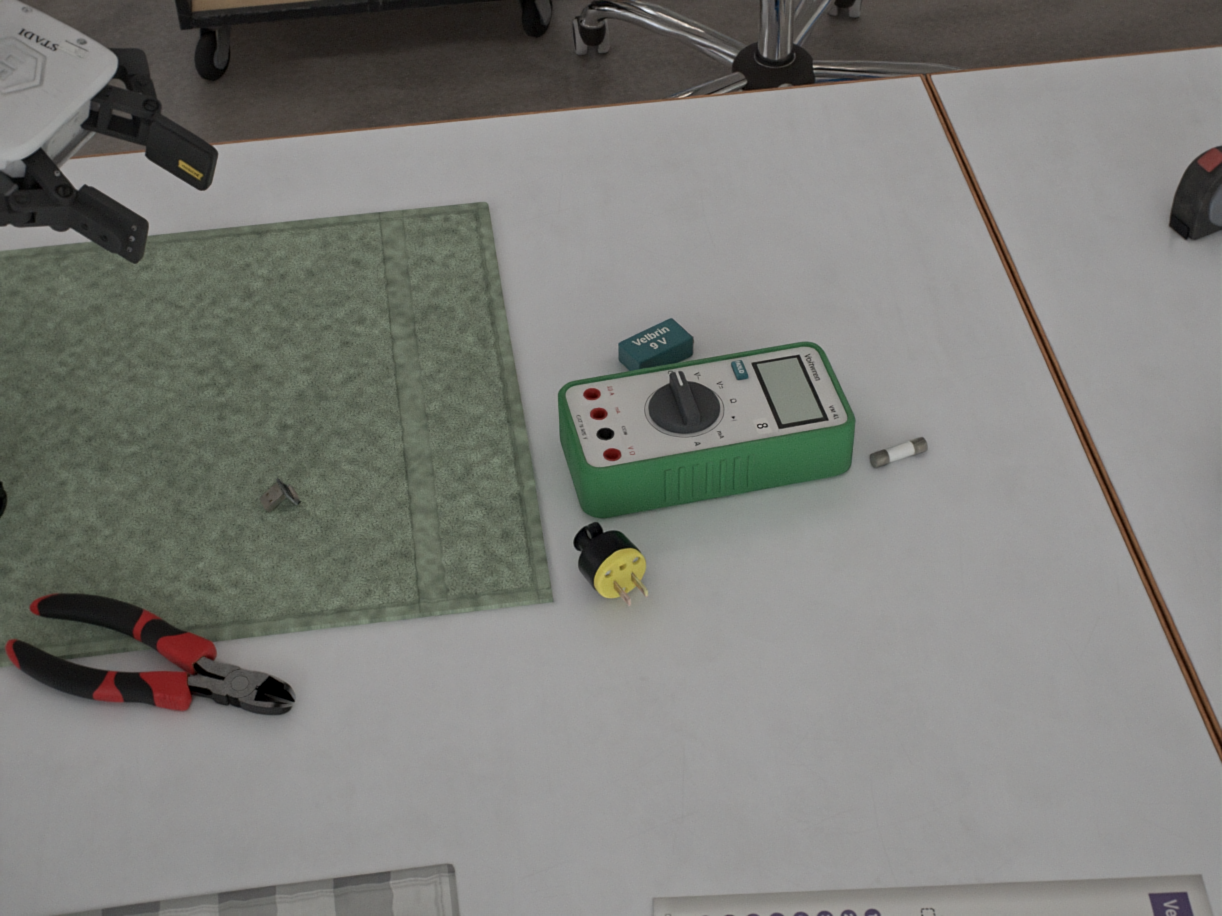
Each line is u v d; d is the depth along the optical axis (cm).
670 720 119.3
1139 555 127.9
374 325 143.7
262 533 129.7
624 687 121.0
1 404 138.5
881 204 153.2
